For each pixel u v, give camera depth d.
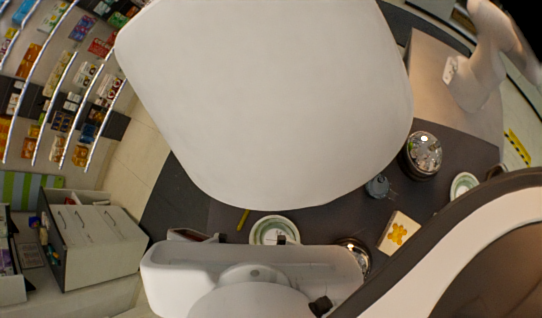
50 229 1.112
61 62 0.902
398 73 0.067
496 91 0.238
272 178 0.097
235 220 0.436
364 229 0.343
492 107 0.267
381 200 0.330
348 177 0.094
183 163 0.128
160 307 0.153
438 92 0.370
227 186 0.114
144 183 1.887
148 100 0.083
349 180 0.095
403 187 0.313
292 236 0.382
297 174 0.092
